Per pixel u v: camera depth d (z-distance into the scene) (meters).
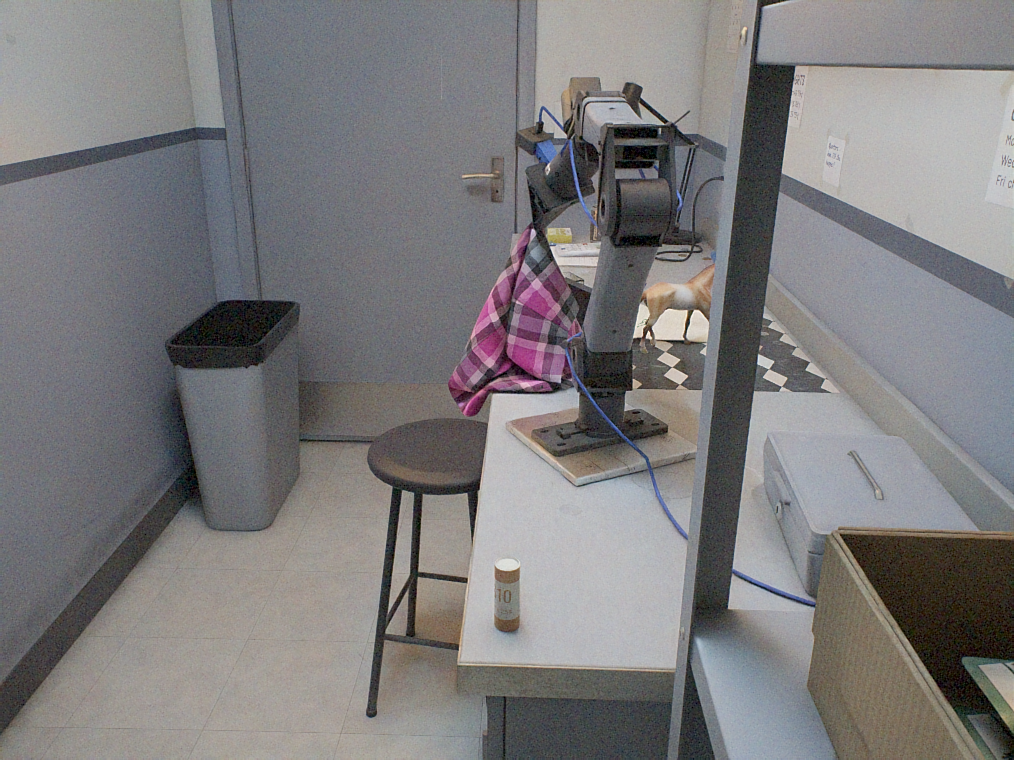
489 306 1.400
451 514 2.740
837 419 1.289
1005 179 0.981
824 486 0.912
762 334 1.672
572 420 1.245
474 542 0.955
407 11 2.698
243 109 2.823
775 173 0.533
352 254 2.984
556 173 1.256
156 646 2.126
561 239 2.495
